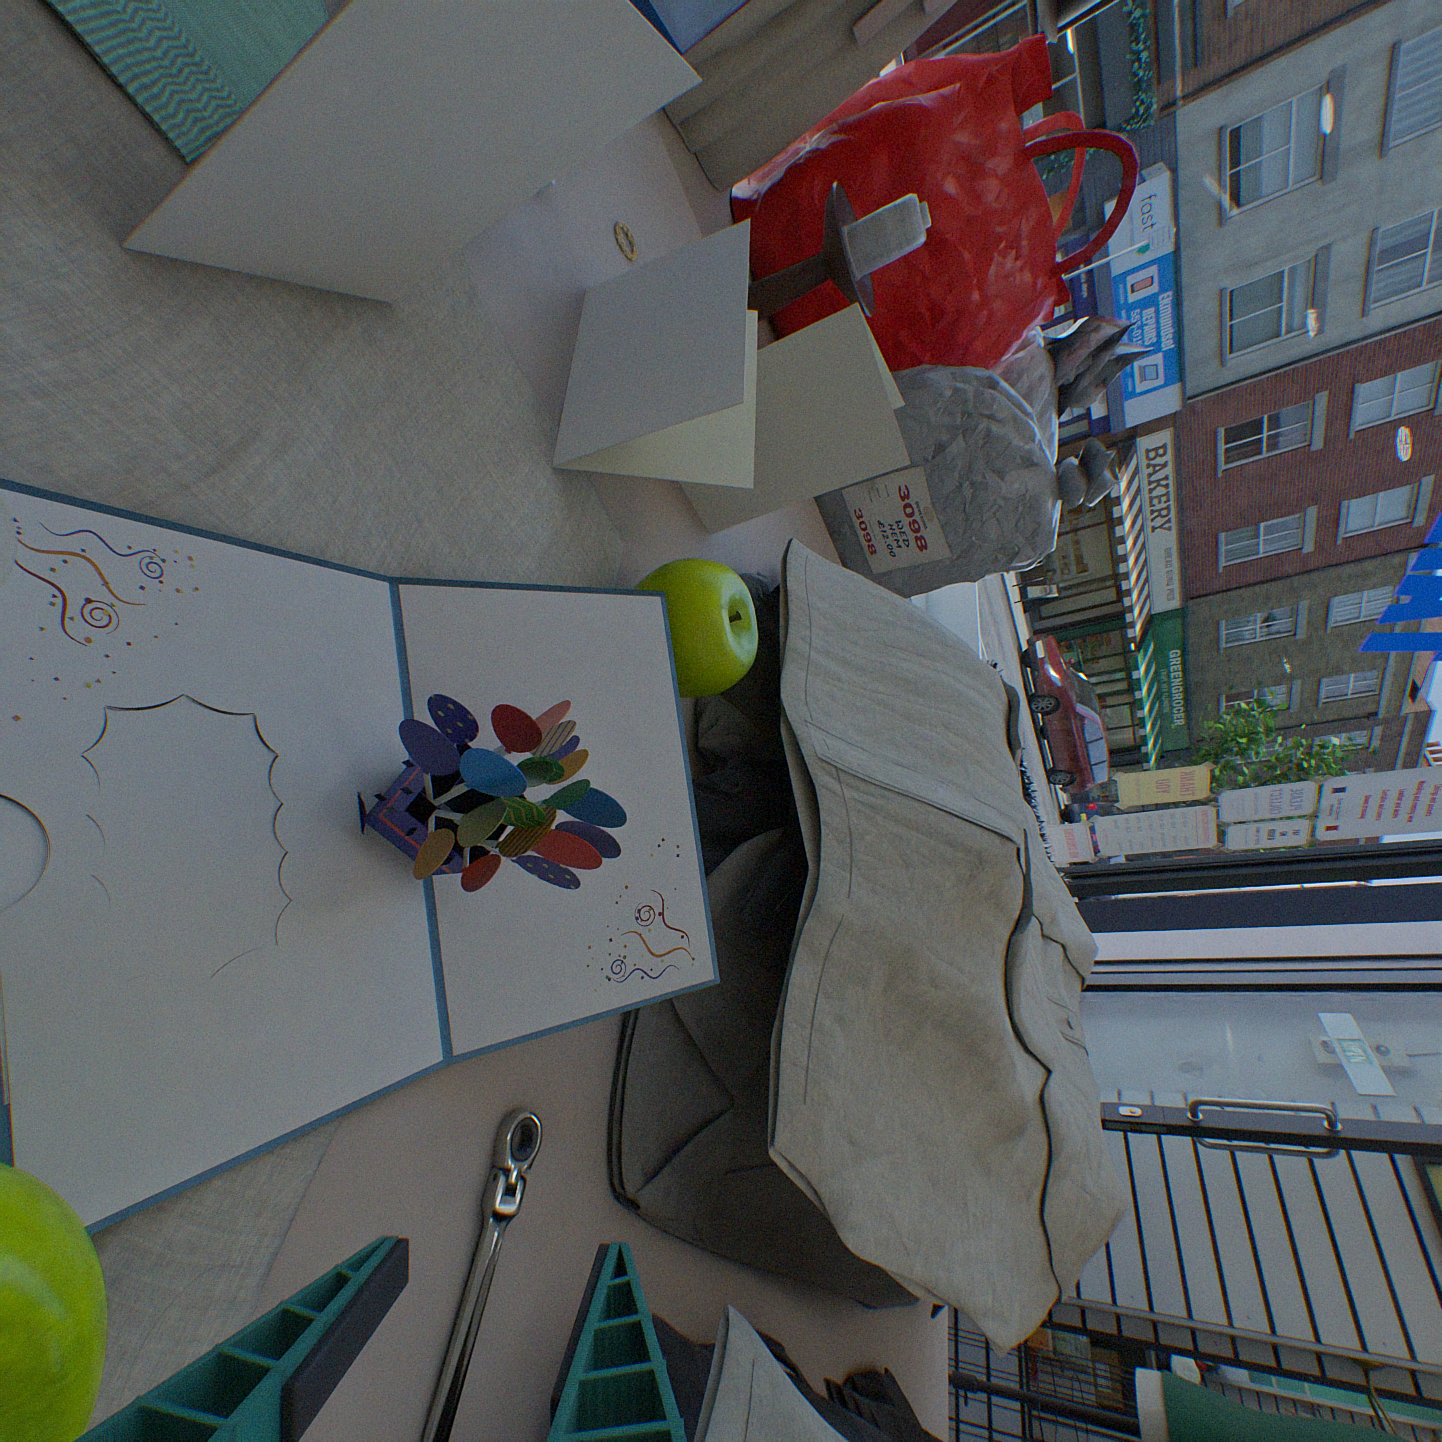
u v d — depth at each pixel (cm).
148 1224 17.9
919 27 64.4
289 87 17.5
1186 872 217.3
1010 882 39.6
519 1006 27.2
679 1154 35.8
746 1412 25.0
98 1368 11.9
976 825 39.1
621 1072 34.1
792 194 74.9
